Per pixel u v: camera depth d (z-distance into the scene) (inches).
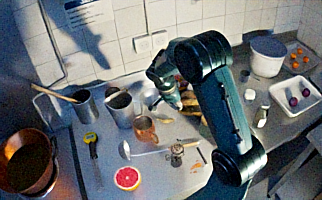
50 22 33.84
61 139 47.32
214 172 18.75
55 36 35.92
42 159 40.23
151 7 39.64
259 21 51.81
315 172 54.73
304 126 38.12
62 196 37.26
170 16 42.40
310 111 40.57
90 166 36.17
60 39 36.71
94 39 39.56
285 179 49.08
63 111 47.39
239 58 55.02
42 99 42.99
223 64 15.70
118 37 41.29
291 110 41.20
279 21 54.49
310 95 43.64
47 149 41.98
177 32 45.53
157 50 46.70
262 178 57.00
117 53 43.51
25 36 33.26
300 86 45.98
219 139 16.70
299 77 46.76
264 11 50.14
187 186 32.66
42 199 36.52
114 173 35.09
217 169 17.85
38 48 35.86
